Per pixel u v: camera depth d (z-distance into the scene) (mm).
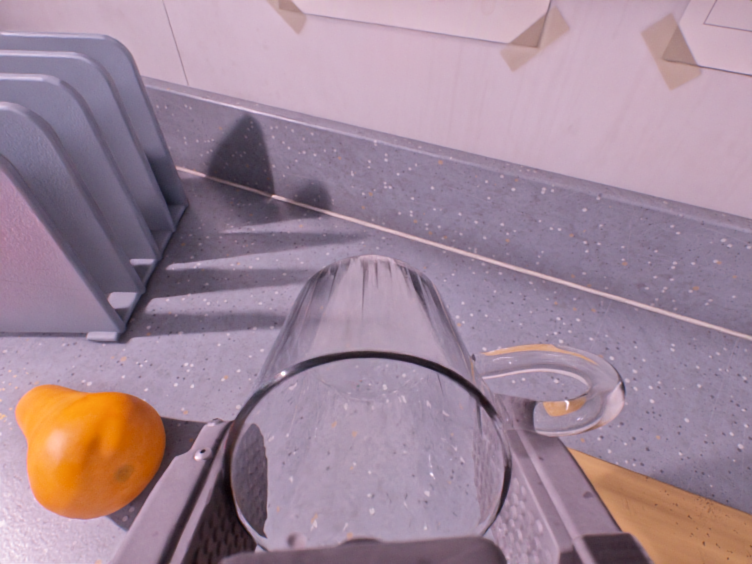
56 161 268
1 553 237
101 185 330
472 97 340
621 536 73
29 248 266
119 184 330
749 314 345
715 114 284
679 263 340
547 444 96
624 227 337
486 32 303
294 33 363
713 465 284
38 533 244
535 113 329
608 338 355
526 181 344
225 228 437
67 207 294
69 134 298
